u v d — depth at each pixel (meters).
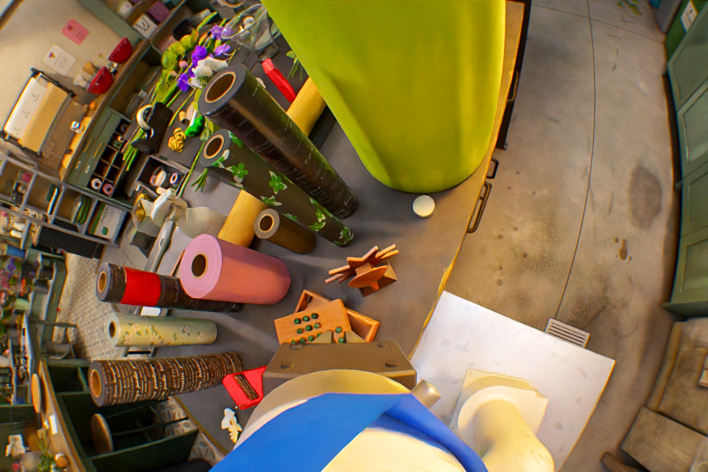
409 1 0.159
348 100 0.285
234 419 0.470
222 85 0.256
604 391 0.763
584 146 1.113
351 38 0.193
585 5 1.291
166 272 0.688
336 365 0.118
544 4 1.435
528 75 1.346
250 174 0.250
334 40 0.200
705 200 0.570
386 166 0.421
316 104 0.582
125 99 2.260
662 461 0.379
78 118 1.938
